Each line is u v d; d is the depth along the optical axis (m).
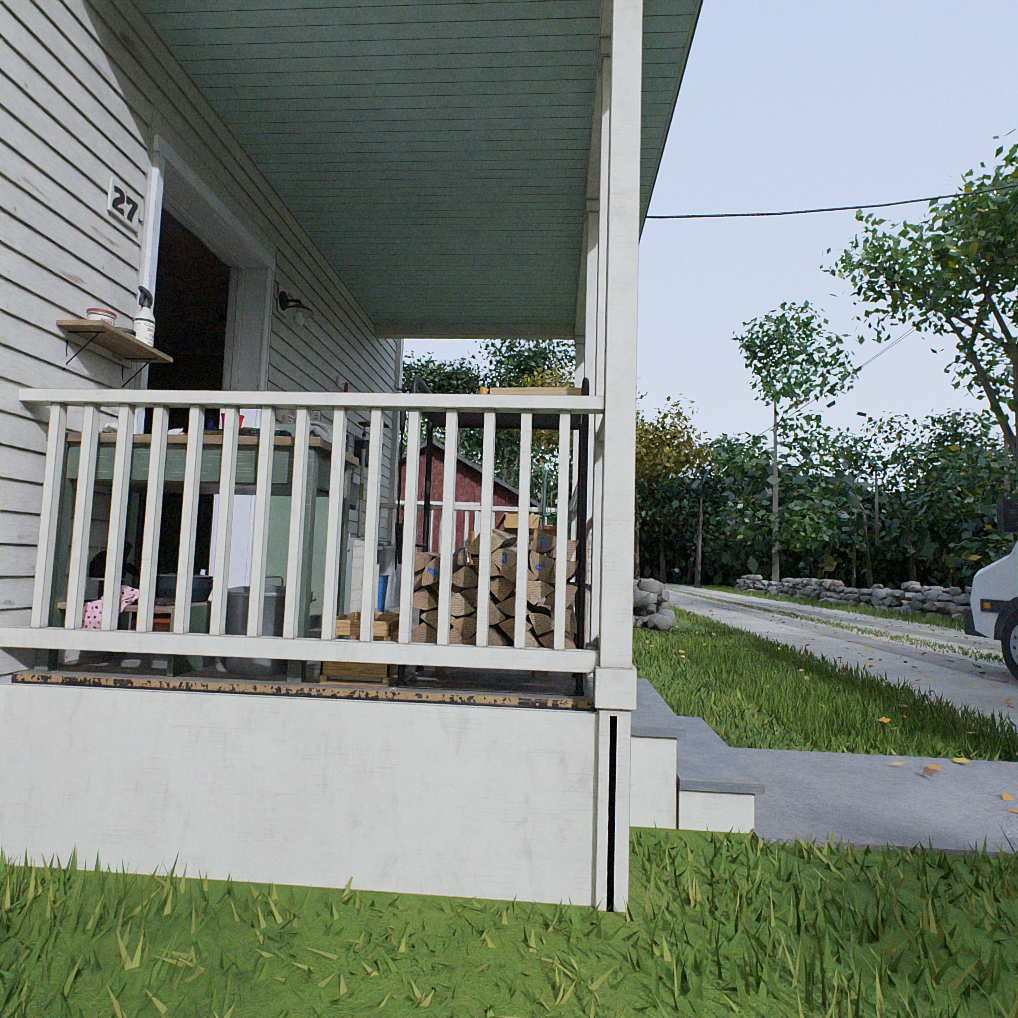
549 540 2.065
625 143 2.020
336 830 1.920
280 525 3.786
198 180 3.070
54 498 2.095
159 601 2.158
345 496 2.484
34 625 2.051
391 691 2.015
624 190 2.007
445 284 5.180
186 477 2.058
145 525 2.054
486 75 2.944
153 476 2.066
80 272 2.356
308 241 4.462
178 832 1.953
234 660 2.204
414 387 2.156
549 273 4.923
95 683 2.083
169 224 4.273
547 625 2.036
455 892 1.881
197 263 4.834
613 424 1.947
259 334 3.806
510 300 5.452
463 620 2.047
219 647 1.996
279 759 1.950
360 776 1.929
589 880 1.857
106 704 2.003
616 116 2.030
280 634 2.217
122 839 1.963
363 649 1.964
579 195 3.874
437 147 3.468
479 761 1.908
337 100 3.137
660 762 2.446
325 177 3.775
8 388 2.063
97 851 1.965
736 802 2.414
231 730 1.968
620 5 2.061
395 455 6.799
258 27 2.719
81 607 2.070
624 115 2.029
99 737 1.995
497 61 2.860
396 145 3.463
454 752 1.916
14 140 2.056
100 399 2.081
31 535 2.164
